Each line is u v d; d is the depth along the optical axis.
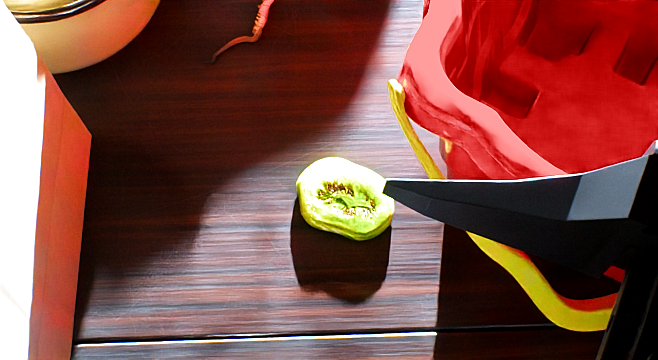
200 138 0.824
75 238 0.794
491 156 0.660
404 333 0.795
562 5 0.830
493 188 0.520
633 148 0.804
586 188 0.516
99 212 0.810
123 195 0.813
